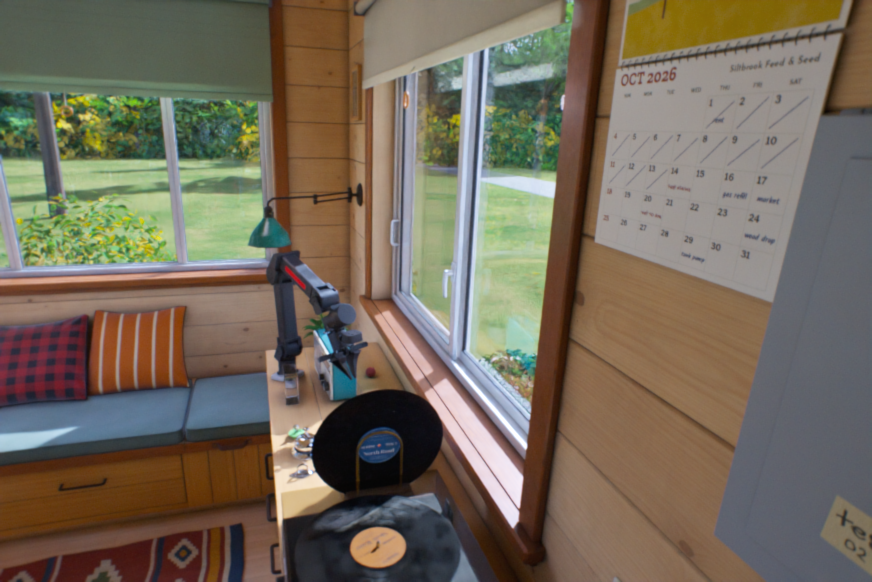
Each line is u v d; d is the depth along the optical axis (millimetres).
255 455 2267
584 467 803
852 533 324
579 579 834
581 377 798
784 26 454
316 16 2365
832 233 324
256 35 2292
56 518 2098
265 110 2501
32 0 2040
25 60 2087
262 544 2159
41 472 2025
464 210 1510
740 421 529
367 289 2265
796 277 350
